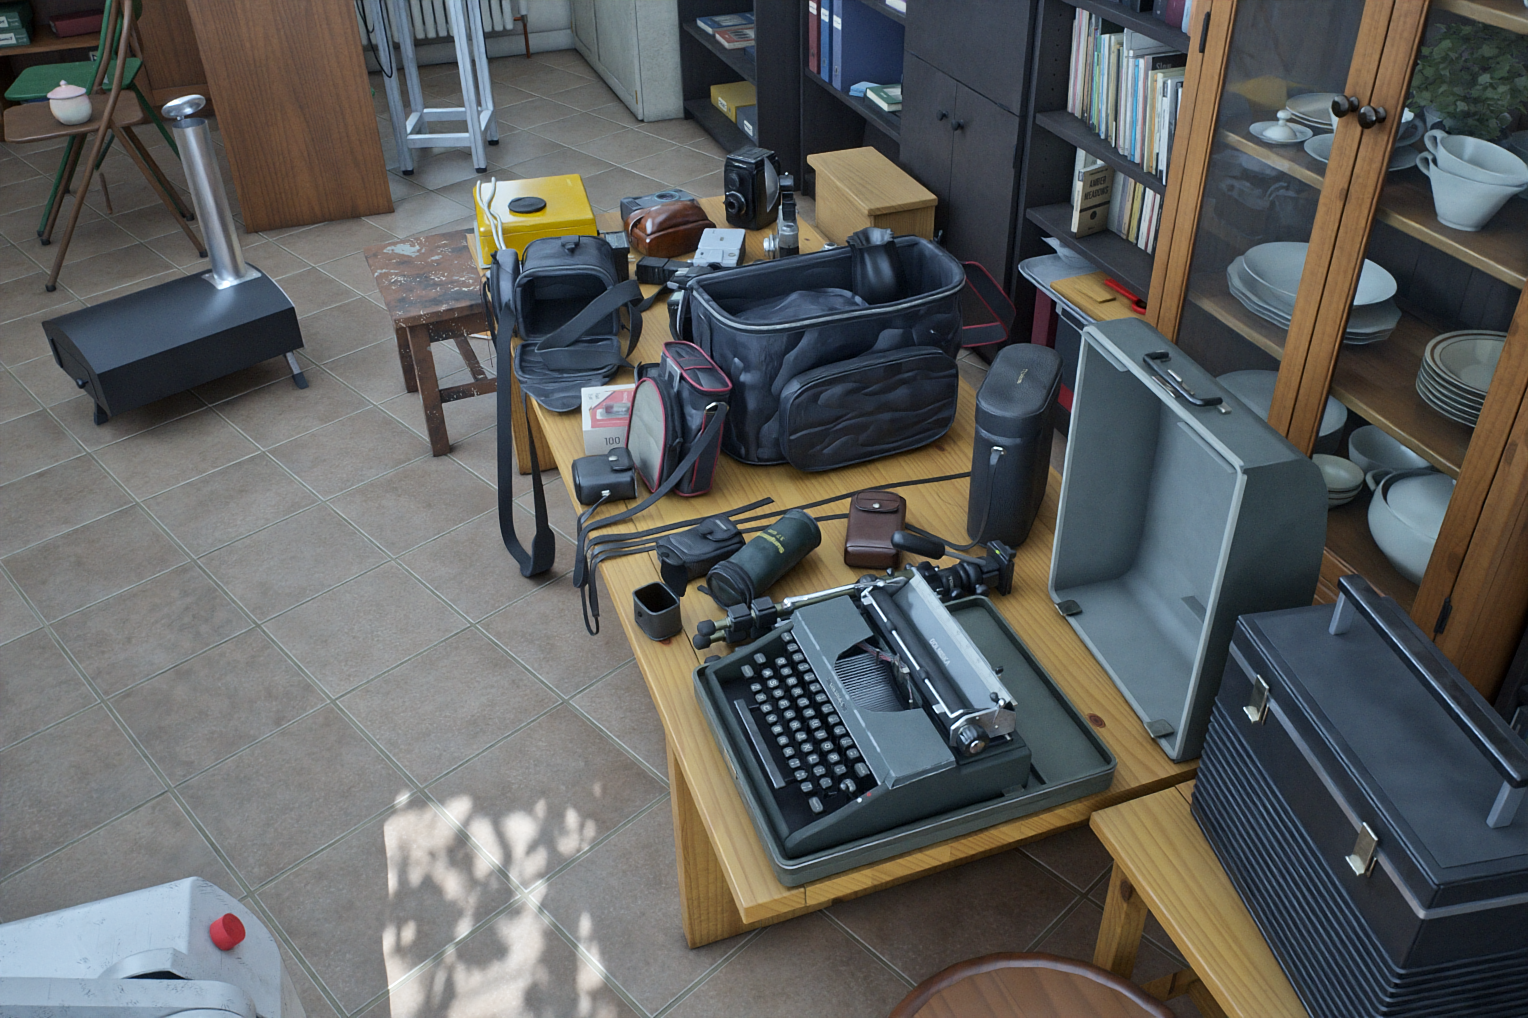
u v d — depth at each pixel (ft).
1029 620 5.658
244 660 7.923
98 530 9.122
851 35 12.419
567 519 9.125
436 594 8.446
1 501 9.458
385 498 9.393
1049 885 6.390
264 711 7.540
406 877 6.507
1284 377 6.767
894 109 11.786
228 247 10.427
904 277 6.862
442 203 14.295
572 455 6.871
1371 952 3.619
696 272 7.850
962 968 4.886
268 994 4.971
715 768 4.956
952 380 6.664
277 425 10.302
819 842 4.460
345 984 5.992
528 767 7.128
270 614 8.295
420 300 9.282
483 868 6.547
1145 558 5.727
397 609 8.313
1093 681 5.323
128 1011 4.432
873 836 4.545
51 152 16.053
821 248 8.467
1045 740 4.920
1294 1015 4.024
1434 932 3.416
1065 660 5.434
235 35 12.621
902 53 12.702
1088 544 5.681
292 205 13.688
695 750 5.038
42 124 12.206
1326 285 6.328
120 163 15.647
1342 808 3.681
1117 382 5.216
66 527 9.161
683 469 6.288
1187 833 4.643
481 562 8.720
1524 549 5.748
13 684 7.776
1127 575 5.836
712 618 5.712
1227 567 4.377
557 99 17.436
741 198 9.215
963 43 9.878
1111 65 8.499
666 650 5.538
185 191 14.789
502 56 19.286
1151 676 5.303
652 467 6.487
